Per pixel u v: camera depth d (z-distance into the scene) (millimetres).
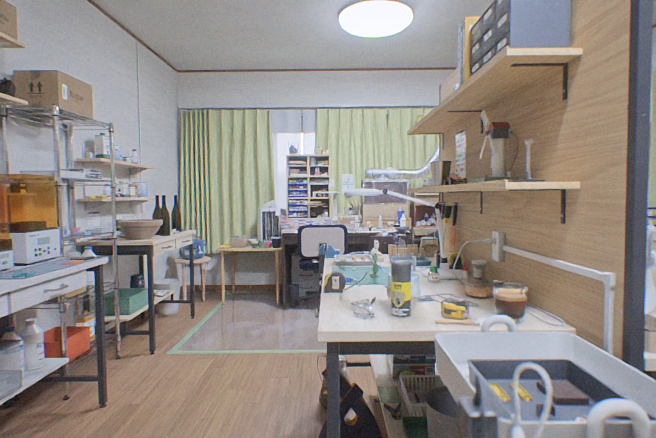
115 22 3340
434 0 3064
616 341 869
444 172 1765
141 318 3705
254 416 2045
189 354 2858
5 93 2003
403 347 1031
